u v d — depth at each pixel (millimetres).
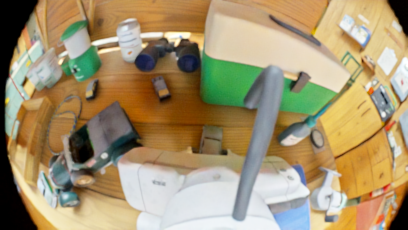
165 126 238
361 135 704
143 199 92
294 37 155
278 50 168
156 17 296
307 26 323
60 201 67
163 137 226
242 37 155
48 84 194
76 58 199
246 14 168
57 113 183
